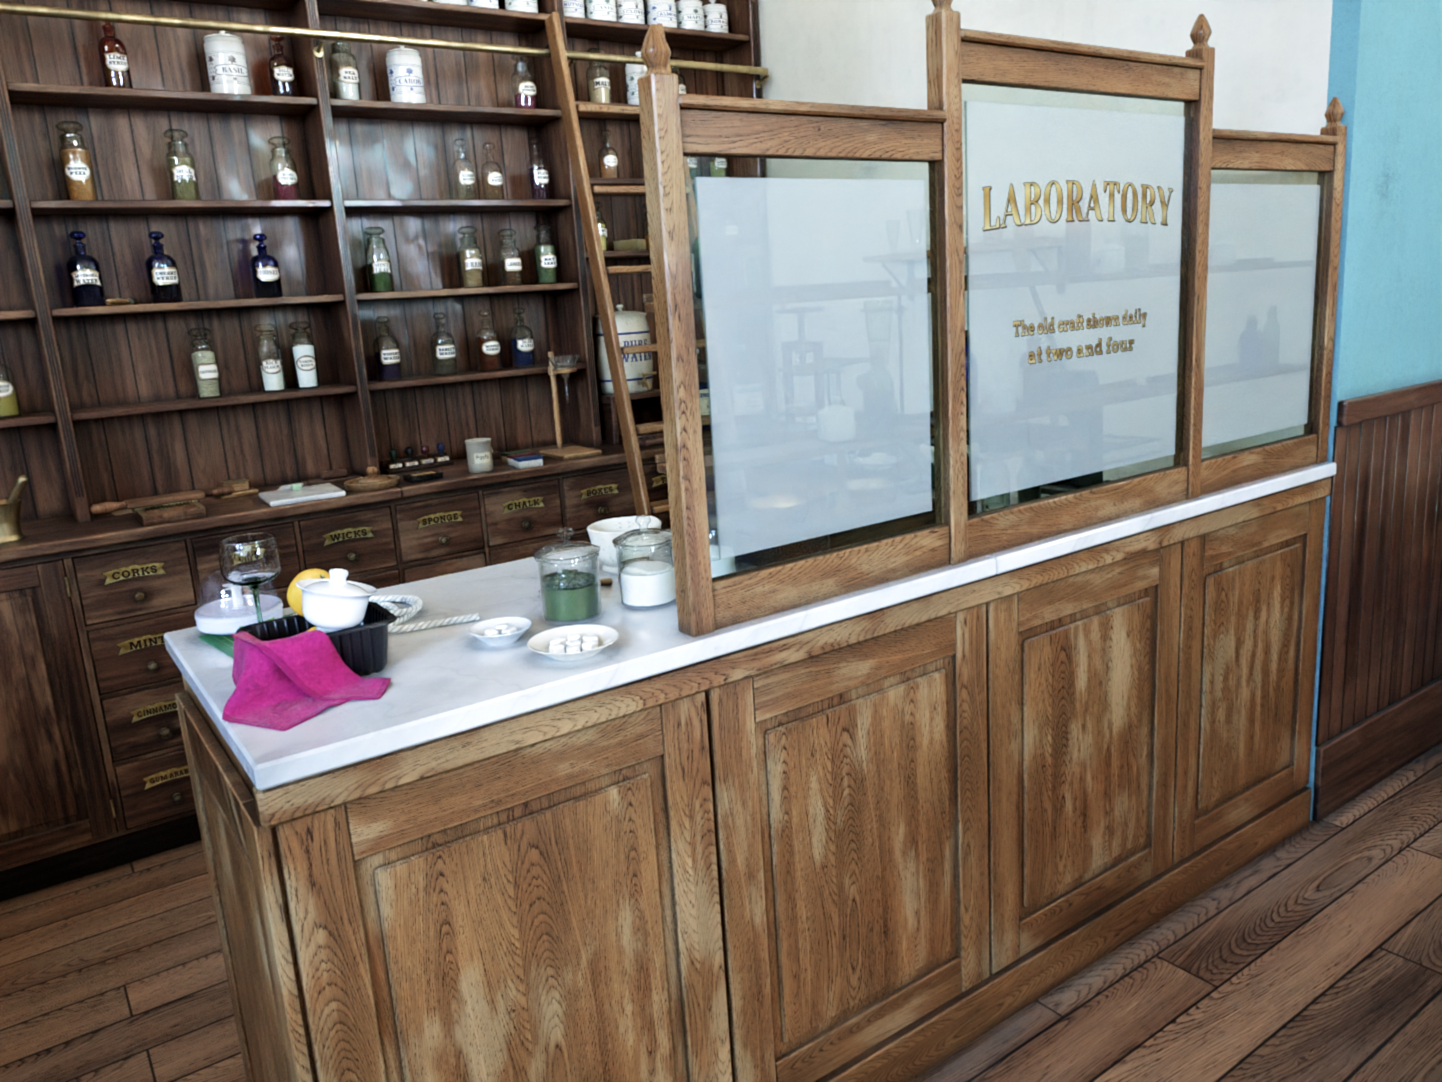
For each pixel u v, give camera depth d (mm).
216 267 3093
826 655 1622
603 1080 1491
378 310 3378
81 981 2326
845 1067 1783
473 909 1335
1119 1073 1866
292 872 1193
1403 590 2781
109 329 2960
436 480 3159
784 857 1633
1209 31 1962
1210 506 2155
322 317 3283
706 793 1523
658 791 1485
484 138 3498
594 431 3670
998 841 1933
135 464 3044
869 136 1535
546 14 3375
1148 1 2639
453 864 1310
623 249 3751
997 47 1658
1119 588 2043
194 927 2508
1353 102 2302
